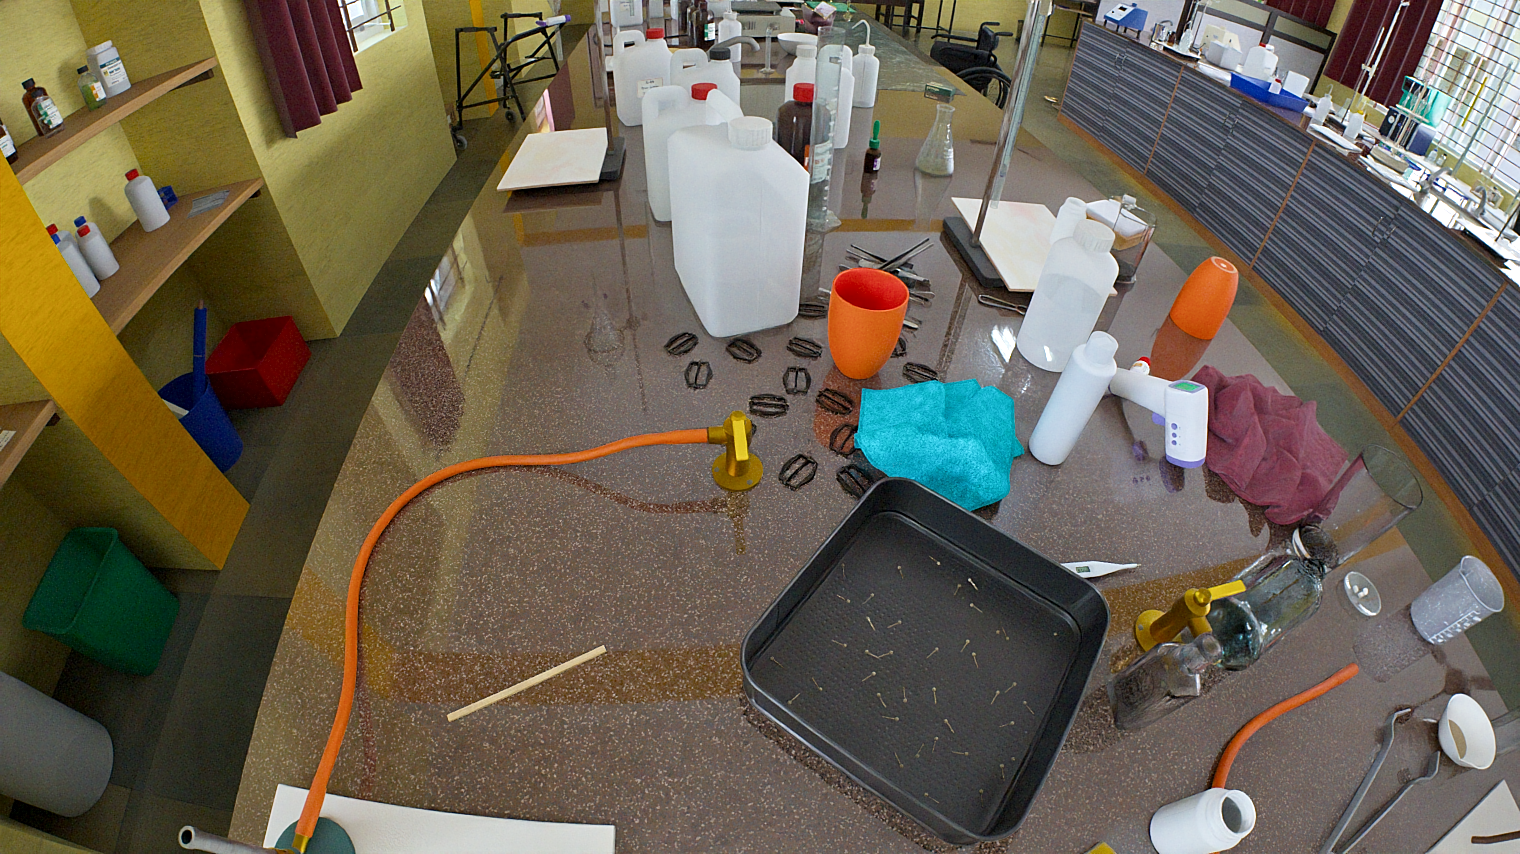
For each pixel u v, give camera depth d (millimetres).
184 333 1783
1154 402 648
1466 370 1548
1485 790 319
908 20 6985
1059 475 634
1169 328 848
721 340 780
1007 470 630
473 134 3793
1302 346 2366
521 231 983
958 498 599
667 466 632
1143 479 630
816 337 790
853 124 1396
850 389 722
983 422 663
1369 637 466
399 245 2694
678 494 607
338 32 1847
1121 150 3720
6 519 978
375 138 2416
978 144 1355
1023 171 1253
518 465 625
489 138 3716
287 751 389
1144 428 689
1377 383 2001
